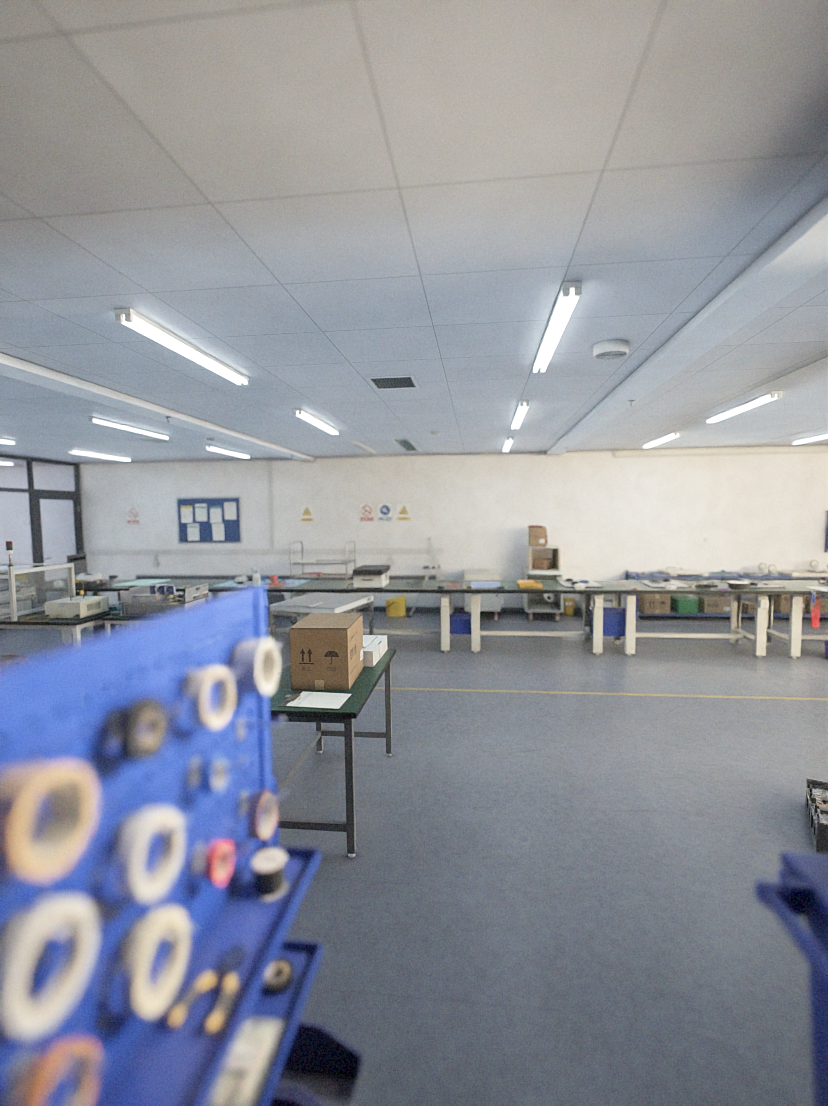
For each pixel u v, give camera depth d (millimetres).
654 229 1866
